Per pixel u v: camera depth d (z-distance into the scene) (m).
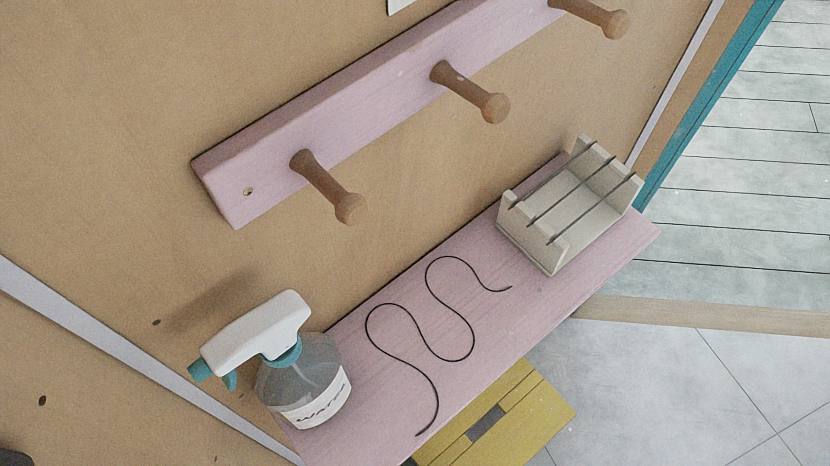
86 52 0.248
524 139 0.657
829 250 1.861
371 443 0.597
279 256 0.476
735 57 0.829
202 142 0.329
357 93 0.363
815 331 1.727
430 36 0.375
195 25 0.274
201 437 0.592
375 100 0.381
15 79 0.236
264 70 0.322
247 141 0.336
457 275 0.686
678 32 0.754
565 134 0.739
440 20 0.381
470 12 0.385
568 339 1.736
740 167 2.021
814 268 1.831
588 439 1.598
